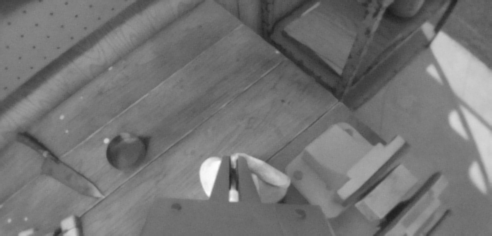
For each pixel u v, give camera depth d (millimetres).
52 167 669
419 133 1339
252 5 964
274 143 587
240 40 719
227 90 665
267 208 157
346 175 417
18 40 551
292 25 1053
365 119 1434
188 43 753
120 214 593
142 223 575
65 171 657
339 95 937
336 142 488
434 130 1327
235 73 680
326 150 486
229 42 724
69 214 617
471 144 1251
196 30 767
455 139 1282
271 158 575
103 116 711
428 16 987
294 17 1114
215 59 711
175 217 151
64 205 629
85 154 674
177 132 646
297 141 578
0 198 676
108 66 780
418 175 1261
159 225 145
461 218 1132
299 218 148
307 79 633
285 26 1058
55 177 659
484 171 1182
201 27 768
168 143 639
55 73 692
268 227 142
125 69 762
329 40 988
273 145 586
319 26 1022
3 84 596
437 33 1399
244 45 710
